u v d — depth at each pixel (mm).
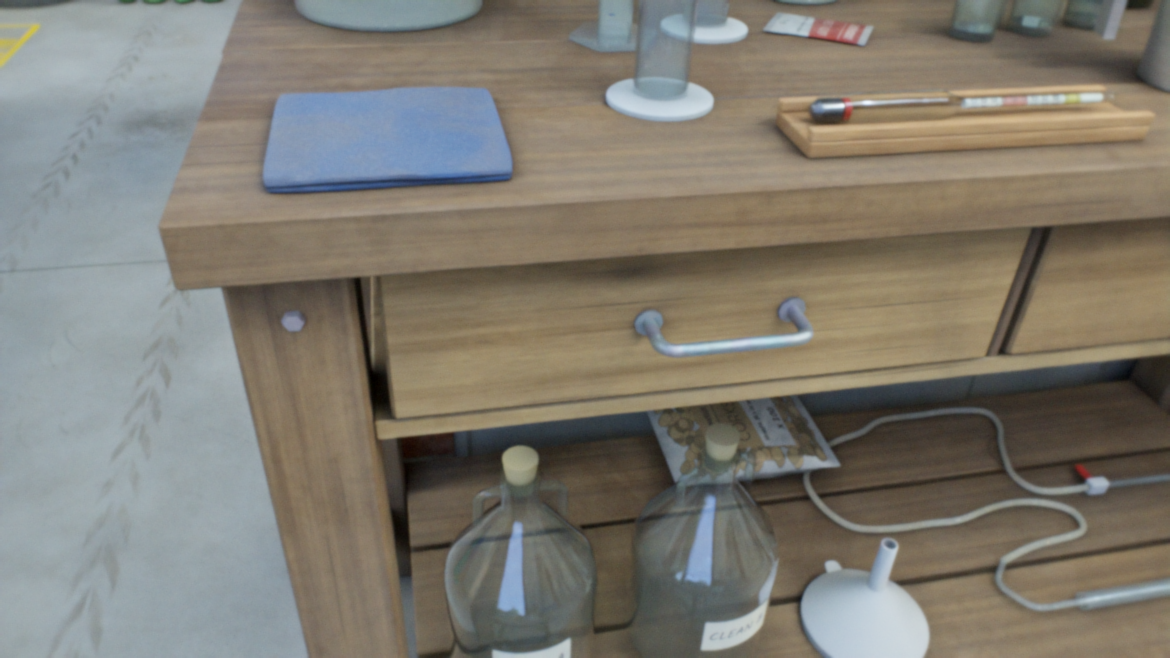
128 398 1733
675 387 681
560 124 621
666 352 607
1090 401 1551
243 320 563
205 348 1874
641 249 559
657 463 1382
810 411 1549
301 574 704
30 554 1415
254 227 497
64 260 2137
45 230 2250
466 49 747
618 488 1334
